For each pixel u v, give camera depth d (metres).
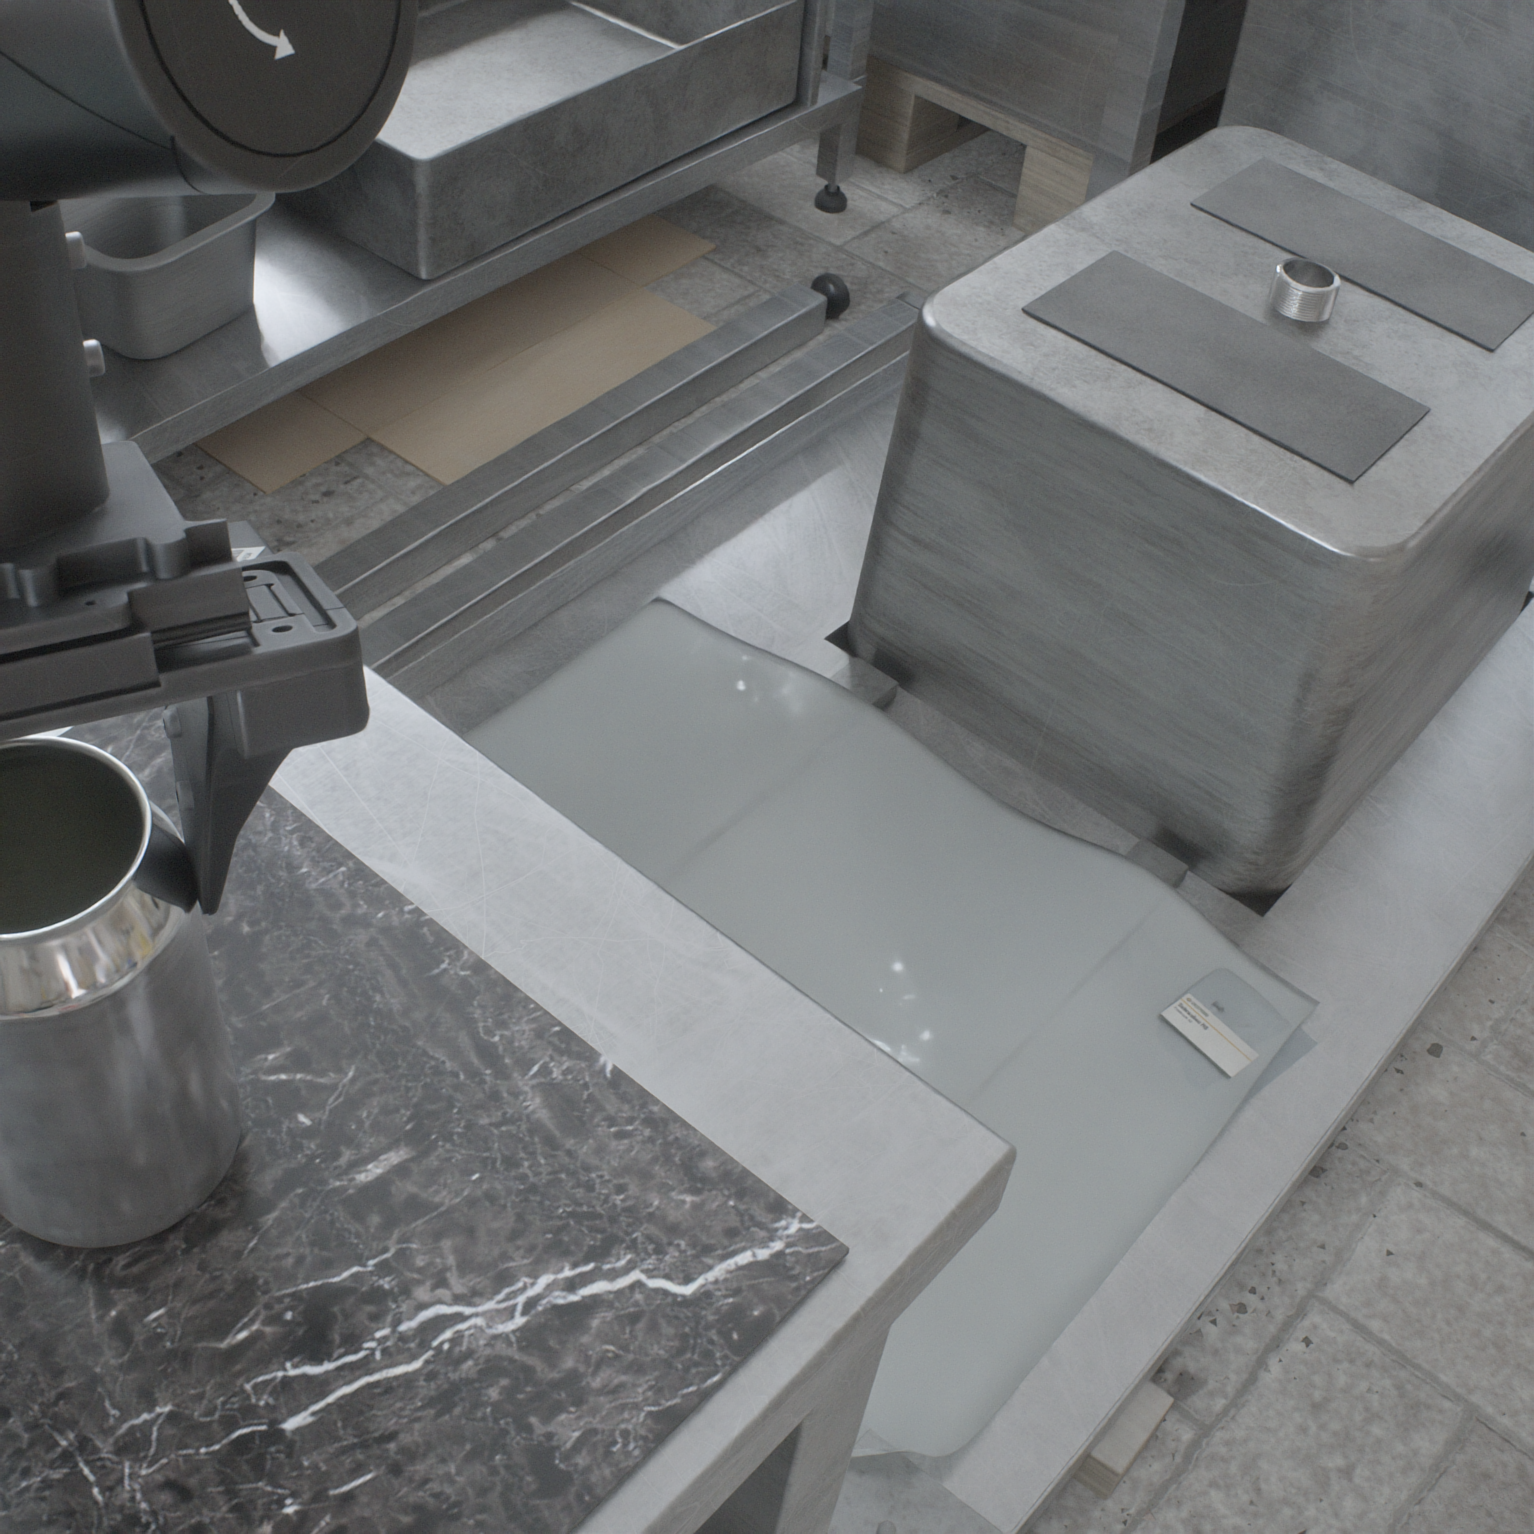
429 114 1.767
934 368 1.262
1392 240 1.401
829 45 2.071
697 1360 0.420
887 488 1.352
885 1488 0.946
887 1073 0.486
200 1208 0.434
